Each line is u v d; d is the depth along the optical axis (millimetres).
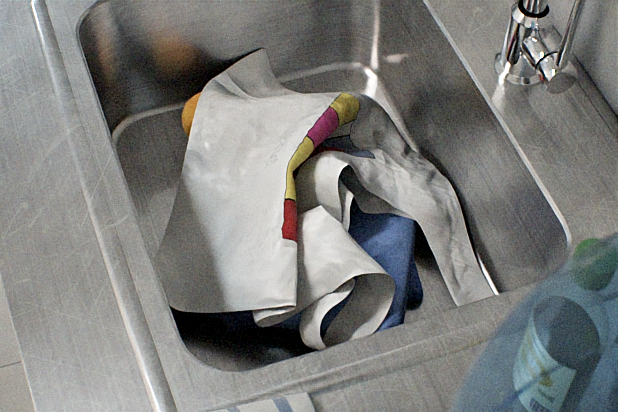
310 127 1170
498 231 1140
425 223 1181
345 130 1262
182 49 1258
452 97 1174
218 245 1147
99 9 1173
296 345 1124
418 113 1266
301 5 1275
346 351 923
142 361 909
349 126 1262
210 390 897
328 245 1092
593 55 1107
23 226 991
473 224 1193
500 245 1143
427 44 1202
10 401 1821
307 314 1093
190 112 1235
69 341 922
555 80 1041
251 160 1200
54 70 1102
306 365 914
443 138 1217
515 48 1083
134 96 1281
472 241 1203
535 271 1082
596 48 1097
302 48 1323
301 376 908
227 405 888
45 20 1146
